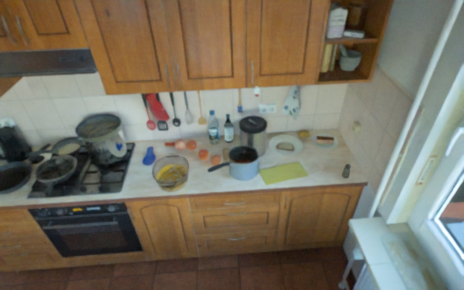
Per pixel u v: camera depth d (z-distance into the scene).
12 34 1.448
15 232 1.992
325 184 1.892
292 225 2.171
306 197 1.985
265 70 1.666
